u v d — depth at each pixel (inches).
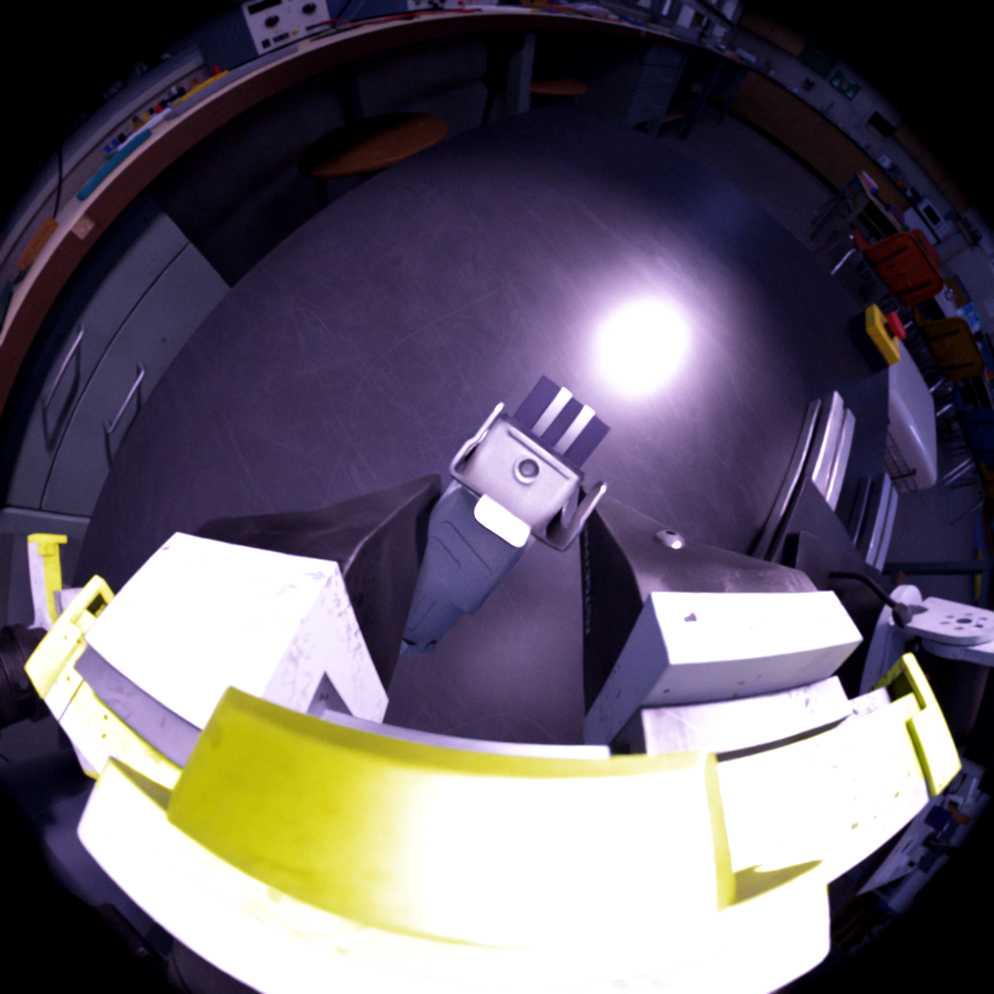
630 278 10.01
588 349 9.61
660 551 2.17
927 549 39.71
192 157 11.96
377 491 3.17
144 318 9.37
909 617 3.30
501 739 8.41
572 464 3.47
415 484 3.50
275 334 9.42
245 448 9.00
